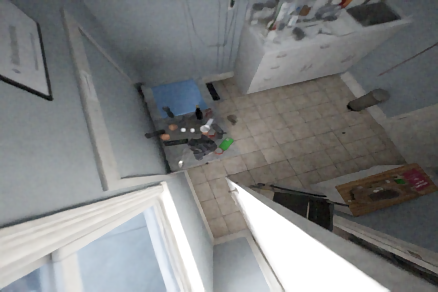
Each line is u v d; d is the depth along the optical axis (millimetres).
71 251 350
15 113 321
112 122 693
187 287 771
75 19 788
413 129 1827
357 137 2093
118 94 904
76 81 569
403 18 1494
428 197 1412
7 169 269
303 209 1421
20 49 385
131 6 1110
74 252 356
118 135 694
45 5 590
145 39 1387
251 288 937
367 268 143
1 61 328
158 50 1537
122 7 1102
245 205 915
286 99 2251
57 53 534
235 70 2154
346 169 1965
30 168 303
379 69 1897
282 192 1438
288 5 1307
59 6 689
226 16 1374
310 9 1425
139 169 746
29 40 425
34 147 328
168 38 1437
